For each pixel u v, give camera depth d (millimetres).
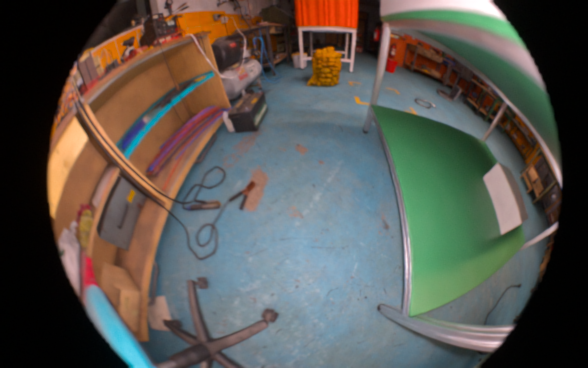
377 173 726
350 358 236
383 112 682
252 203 662
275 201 664
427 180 421
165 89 672
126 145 296
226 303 391
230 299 404
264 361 235
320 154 820
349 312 372
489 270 153
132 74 253
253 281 459
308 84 1501
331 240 550
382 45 439
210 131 852
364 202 637
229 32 1072
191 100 936
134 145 331
